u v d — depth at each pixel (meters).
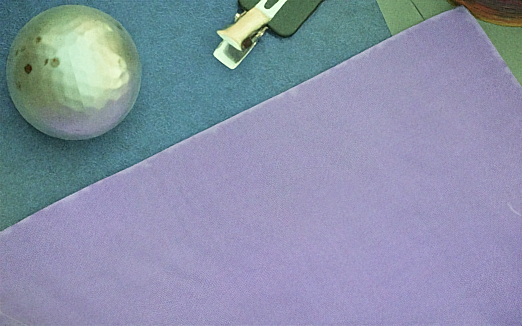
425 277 0.433
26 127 0.453
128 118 0.453
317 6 0.462
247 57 0.459
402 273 0.433
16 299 0.431
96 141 0.451
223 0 0.466
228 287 0.433
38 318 0.428
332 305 0.430
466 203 0.440
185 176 0.445
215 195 0.442
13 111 0.454
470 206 0.440
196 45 0.461
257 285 0.433
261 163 0.446
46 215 0.440
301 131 0.449
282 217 0.440
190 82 0.457
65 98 0.416
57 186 0.446
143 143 0.450
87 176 0.447
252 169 0.445
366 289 0.432
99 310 0.431
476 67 0.459
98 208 0.441
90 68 0.416
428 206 0.440
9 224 0.442
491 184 0.442
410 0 0.469
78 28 0.418
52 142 0.451
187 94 0.455
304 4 0.462
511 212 0.439
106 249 0.437
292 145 0.448
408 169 0.444
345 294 0.431
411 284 0.432
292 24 0.459
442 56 0.459
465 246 0.436
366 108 0.451
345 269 0.434
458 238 0.437
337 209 0.441
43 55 0.416
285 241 0.437
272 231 0.438
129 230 0.439
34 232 0.439
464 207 0.440
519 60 0.462
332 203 0.441
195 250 0.437
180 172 0.445
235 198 0.442
